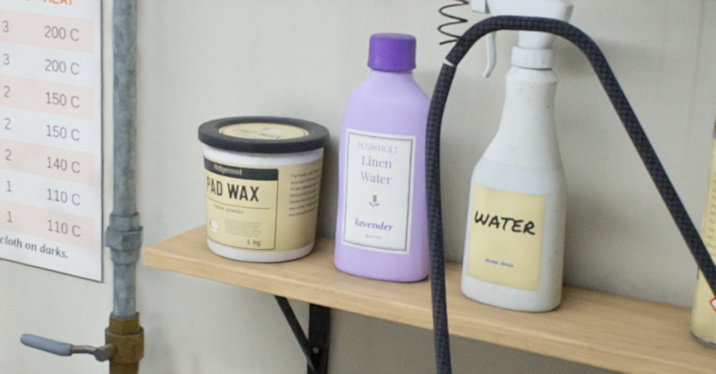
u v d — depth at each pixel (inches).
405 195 48.59
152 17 57.67
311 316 56.26
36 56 61.28
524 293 46.51
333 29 53.18
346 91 53.45
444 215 52.31
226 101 56.56
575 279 50.01
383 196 48.78
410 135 48.04
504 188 46.11
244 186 50.36
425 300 47.64
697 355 43.12
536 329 45.04
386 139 48.23
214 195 51.36
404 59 47.80
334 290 48.61
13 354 66.28
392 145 48.19
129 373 59.45
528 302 46.55
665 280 48.22
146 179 59.66
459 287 49.23
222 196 50.98
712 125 46.22
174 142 58.43
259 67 55.36
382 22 52.00
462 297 48.11
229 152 50.25
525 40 45.29
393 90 48.04
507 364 52.21
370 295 47.98
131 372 59.49
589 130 48.55
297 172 50.54
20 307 65.36
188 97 57.54
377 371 55.39
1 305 66.02
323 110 54.18
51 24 60.43
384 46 47.68
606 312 47.01
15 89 62.36
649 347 43.70
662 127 47.14
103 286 62.28
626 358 43.28
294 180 50.57
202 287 59.26
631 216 48.39
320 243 54.27
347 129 49.10
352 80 53.21
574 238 49.70
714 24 45.49
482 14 49.78
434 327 39.91
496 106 50.24
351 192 49.43
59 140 61.60
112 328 59.01
